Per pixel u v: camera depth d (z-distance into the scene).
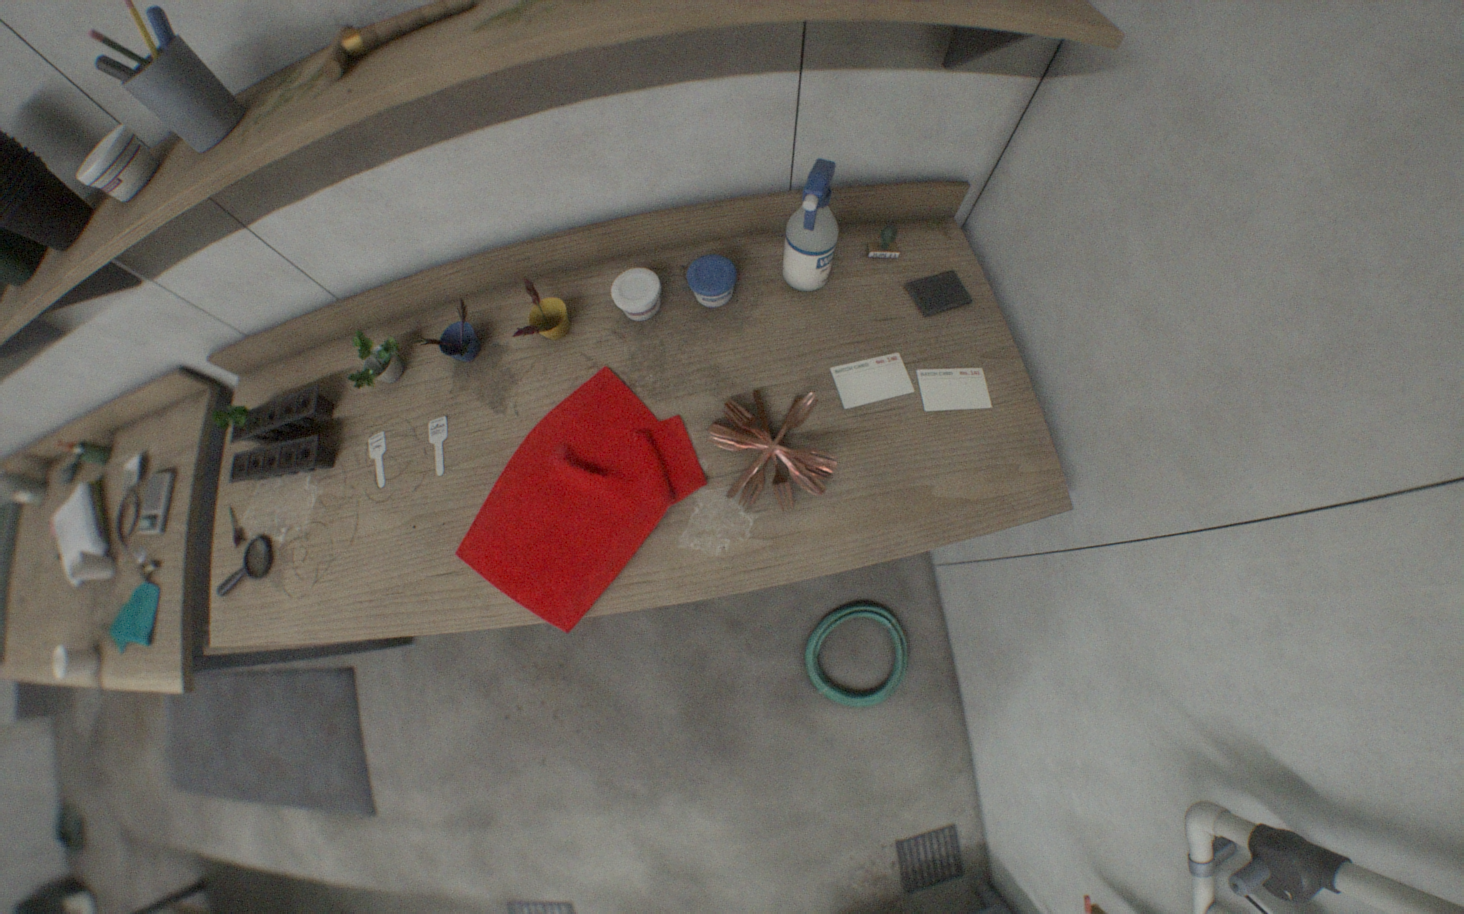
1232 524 0.423
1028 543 0.902
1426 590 0.197
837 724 1.326
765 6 0.289
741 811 1.242
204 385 0.728
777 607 1.439
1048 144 0.591
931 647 1.393
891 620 1.390
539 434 0.701
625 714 1.334
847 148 0.676
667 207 0.741
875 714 1.333
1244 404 0.386
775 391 0.723
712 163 0.666
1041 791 0.878
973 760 1.269
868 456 0.693
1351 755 0.245
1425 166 0.153
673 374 0.733
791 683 1.367
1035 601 0.893
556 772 1.269
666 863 1.183
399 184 0.536
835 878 1.166
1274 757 0.337
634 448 0.693
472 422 0.711
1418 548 0.206
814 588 1.456
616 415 0.709
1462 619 0.164
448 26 0.297
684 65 0.493
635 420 0.706
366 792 1.197
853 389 0.723
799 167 0.704
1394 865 0.169
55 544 0.613
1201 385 0.443
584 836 1.204
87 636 0.551
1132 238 0.496
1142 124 0.417
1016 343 0.831
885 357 0.740
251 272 0.559
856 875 1.167
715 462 0.690
